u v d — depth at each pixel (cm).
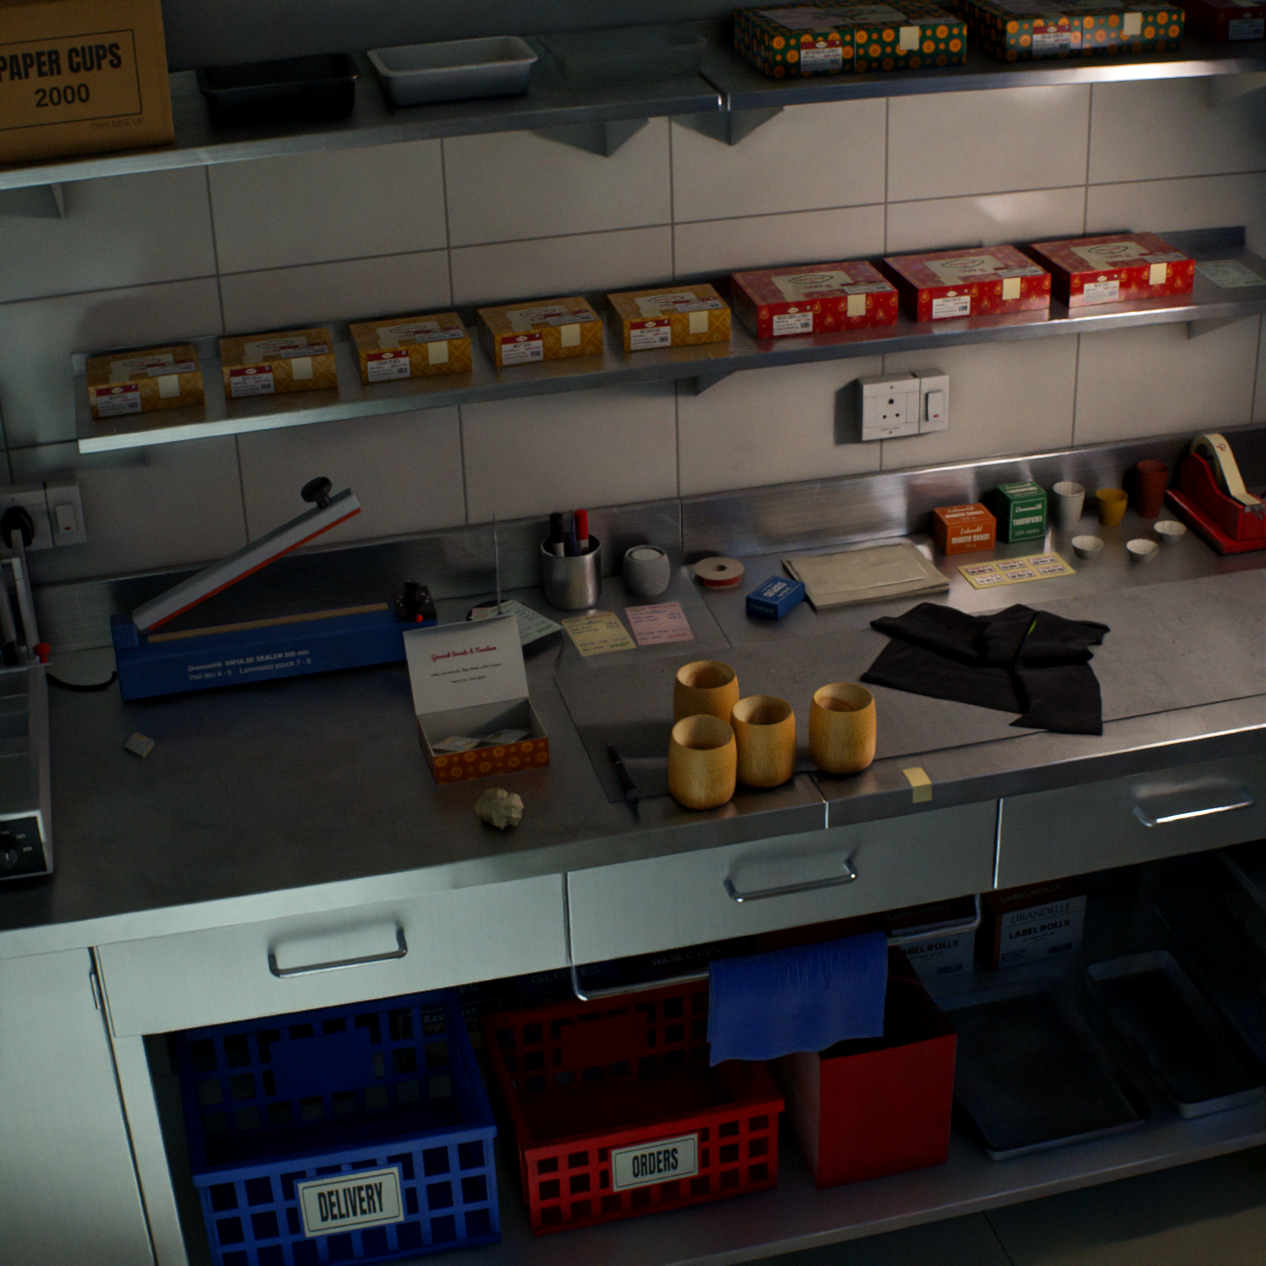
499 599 294.1
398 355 269.1
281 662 281.8
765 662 283.6
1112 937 347.3
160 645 279.1
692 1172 293.8
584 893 254.7
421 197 277.3
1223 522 308.6
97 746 270.5
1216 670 277.7
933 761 261.5
